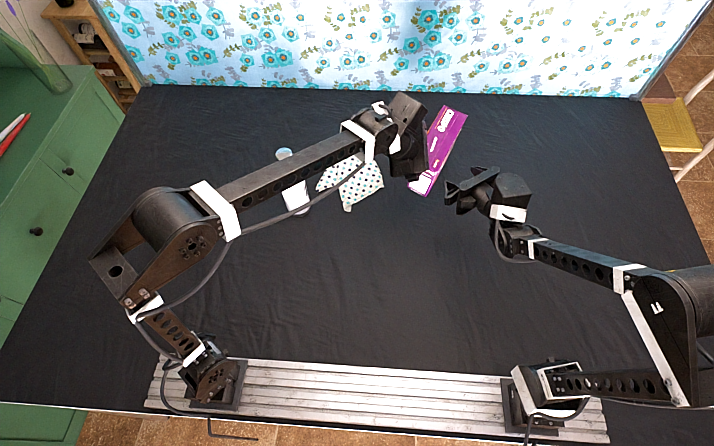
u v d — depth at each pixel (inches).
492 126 52.47
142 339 38.73
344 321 39.17
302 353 37.65
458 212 35.62
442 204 46.16
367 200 46.72
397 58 51.94
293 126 53.37
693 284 14.70
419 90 56.25
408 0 45.19
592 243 43.02
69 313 40.31
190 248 18.64
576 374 24.03
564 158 49.32
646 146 50.01
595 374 22.08
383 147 27.96
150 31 51.08
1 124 56.77
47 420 58.73
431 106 54.73
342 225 45.00
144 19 49.65
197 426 66.77
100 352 38.16
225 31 50.30
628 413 34.30
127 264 18.16
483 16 46.19
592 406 33.23
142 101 56.72
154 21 49.80
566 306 39.41
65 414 62.11
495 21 46.61
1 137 54.76
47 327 39.59
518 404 31.20
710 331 14.62
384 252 43.07
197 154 51.17
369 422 33.01
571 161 49.04
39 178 55.00
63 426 61.83
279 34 50.12
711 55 113.77
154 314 20.95
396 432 33.97
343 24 48.32
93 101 64.77
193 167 50.04
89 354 38.09
